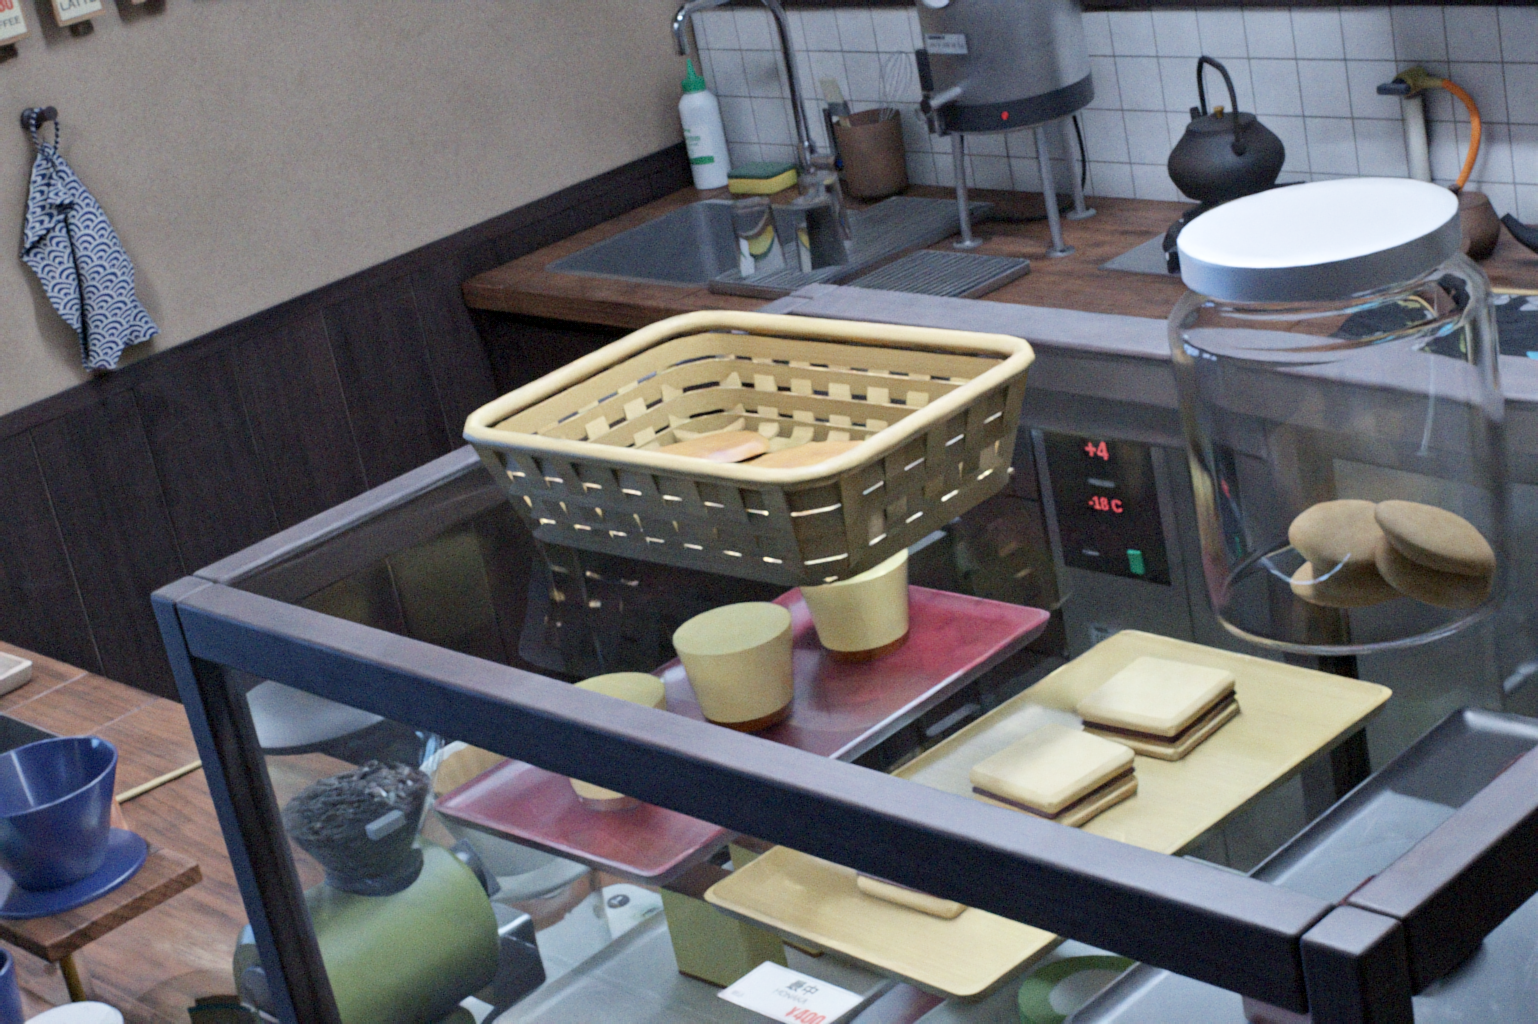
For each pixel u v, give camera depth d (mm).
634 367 1336
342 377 3845
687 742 1023
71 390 3550
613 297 3725
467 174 3955
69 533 3576
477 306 3953
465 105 3936
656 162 4197
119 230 3573
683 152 4233
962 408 1164
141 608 3667
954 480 1185
